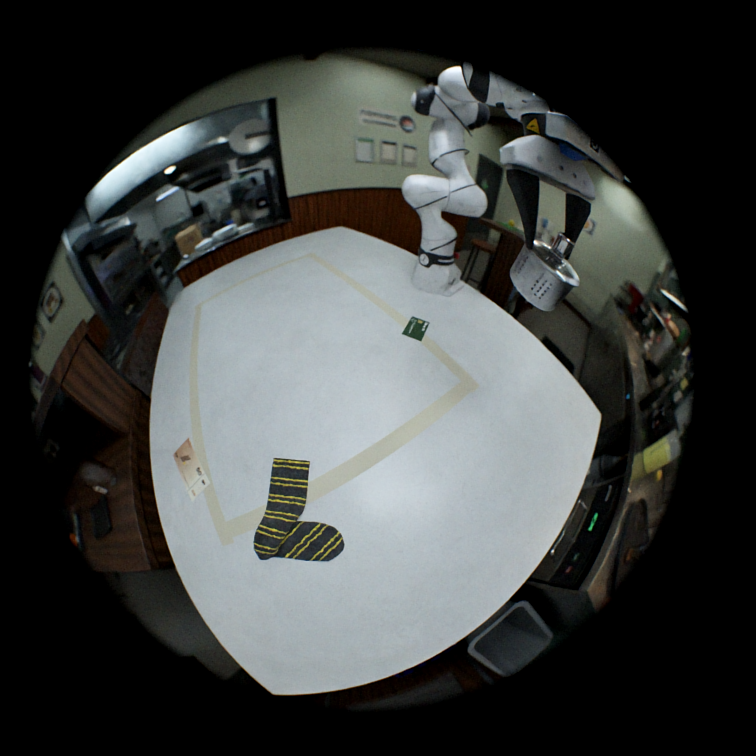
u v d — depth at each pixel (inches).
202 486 11.39
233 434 14.19
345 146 41.65
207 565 7.62
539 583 8.96
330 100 20.67
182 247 49.14
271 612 6.30
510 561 7.75
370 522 10.86
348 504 11.58
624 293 38.86
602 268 50.57
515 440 13.28
